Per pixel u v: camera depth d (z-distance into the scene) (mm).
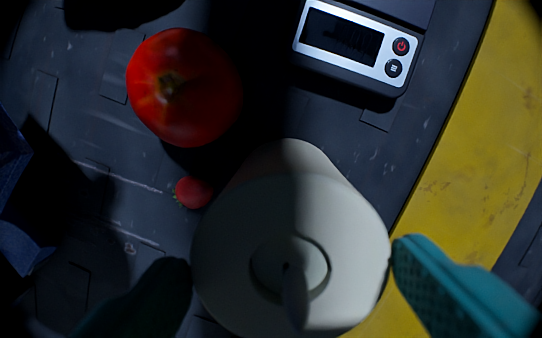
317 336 99
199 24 167
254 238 90
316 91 176
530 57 159
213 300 96
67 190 195
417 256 74
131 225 200
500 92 166
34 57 172
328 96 176
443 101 175
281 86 175
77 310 222
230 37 168
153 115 127
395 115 177
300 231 89
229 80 132
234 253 92
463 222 188
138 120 182
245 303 96
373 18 149
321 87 175
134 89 125
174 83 128
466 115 170
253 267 100
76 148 188
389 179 188
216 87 127
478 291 53
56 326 229
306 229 89
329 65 156
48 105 179
